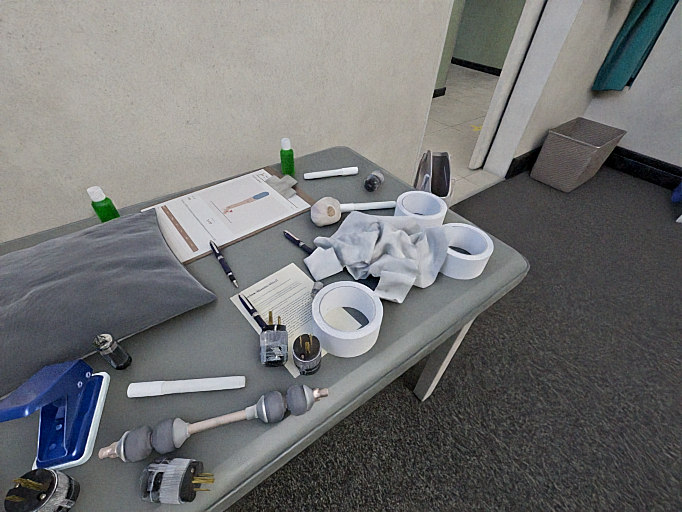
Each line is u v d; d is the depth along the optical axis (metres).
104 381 0.394
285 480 0.817
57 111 0.588
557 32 1.482
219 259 0.552
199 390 0.387
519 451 0.881
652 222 1.691
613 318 1.223
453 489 0.813
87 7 0.535
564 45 1.499
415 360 0.469
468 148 2.299
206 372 0.414
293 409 0.359
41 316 0.395
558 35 1.483
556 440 0.904
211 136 0.780
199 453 0.347
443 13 0.977
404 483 0.820
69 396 0.344
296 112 0.878
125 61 0.604
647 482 0.836
